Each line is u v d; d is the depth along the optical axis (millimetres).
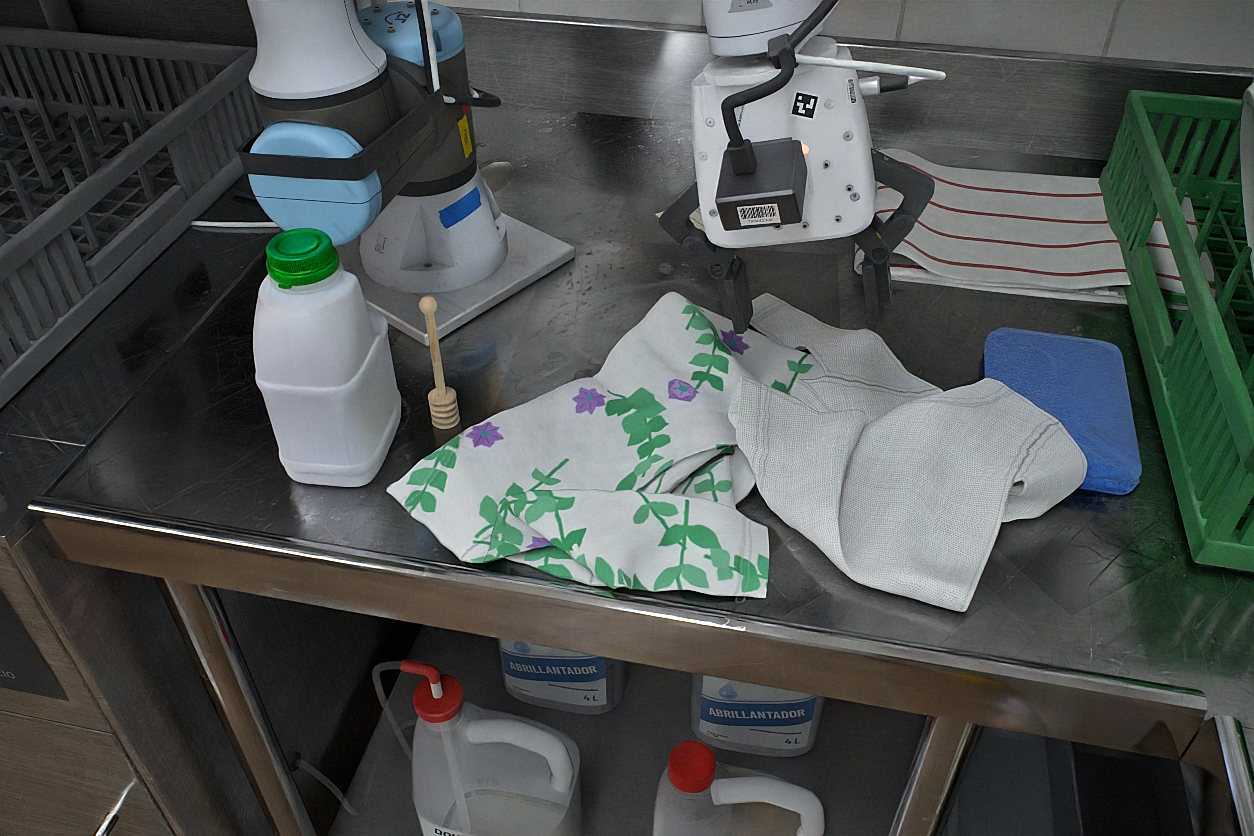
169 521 679
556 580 650
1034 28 1023
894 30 1053
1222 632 618
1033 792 1247
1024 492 664
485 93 838
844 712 1334
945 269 899
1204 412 678
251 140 705
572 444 737
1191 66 1002
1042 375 771
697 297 885
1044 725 607
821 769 1273
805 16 548
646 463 710
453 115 797
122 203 987
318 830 1251
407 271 856
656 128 1129
